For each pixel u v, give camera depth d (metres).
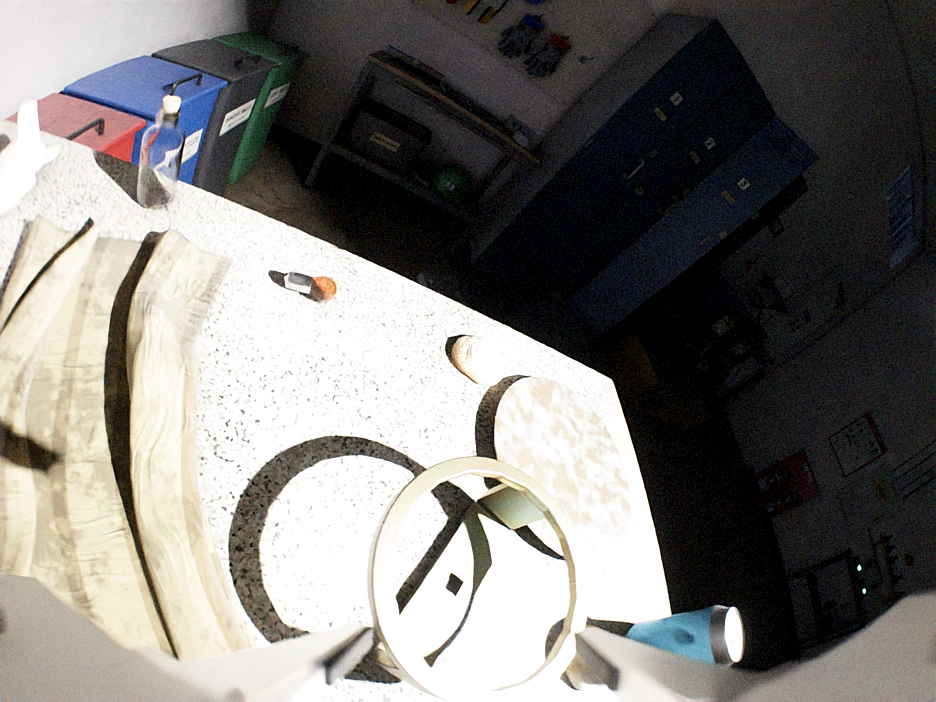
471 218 1.767
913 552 1.418
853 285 2.517
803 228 2.073
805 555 2.539
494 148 1.782
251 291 0.259
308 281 0.280
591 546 0.311
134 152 0.491
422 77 1.306
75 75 0.323
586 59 1.355
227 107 0.759
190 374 0.177
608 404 0.509
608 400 0.515
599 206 1.602
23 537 0.072
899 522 1.713
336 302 0.309
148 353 0.158
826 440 2.822
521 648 0.220
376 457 0.251
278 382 0.235
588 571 0.304
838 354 2.938
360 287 0.338
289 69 1.025
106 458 0.134
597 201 1.581
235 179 1.256
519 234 1.728
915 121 0.977
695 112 1.182
